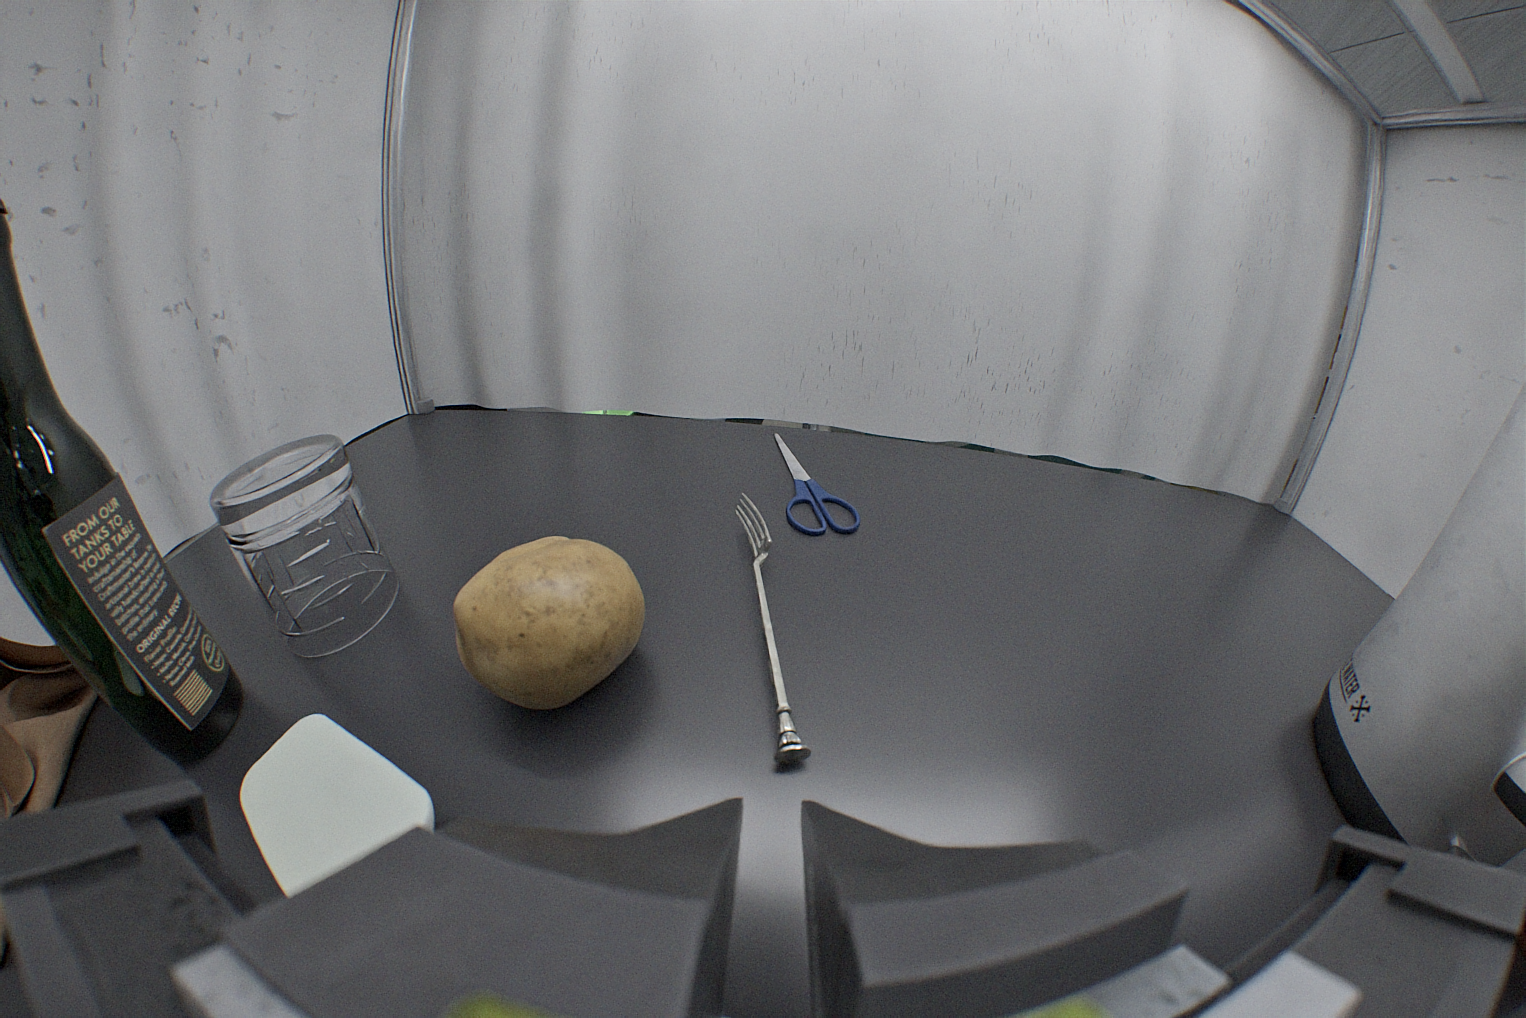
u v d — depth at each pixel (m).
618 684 0.157
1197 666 0.169
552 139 0.304
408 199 0.325
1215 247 0.295
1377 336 0.222
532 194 0.341
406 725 0.116
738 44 0.260
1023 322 0.385
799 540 0.262
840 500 0.304
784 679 0.169
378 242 0.319
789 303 0.403
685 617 0.196
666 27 0.246
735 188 0.340
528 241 0.368
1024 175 0.311
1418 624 0.057
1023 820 0.113
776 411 0.462
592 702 0.147
